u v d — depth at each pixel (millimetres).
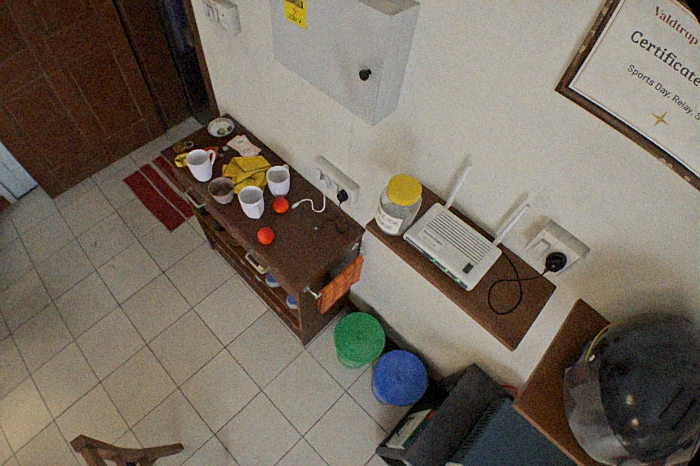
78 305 1914
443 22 608
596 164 562
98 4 1695
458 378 1359
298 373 1814
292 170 1409
